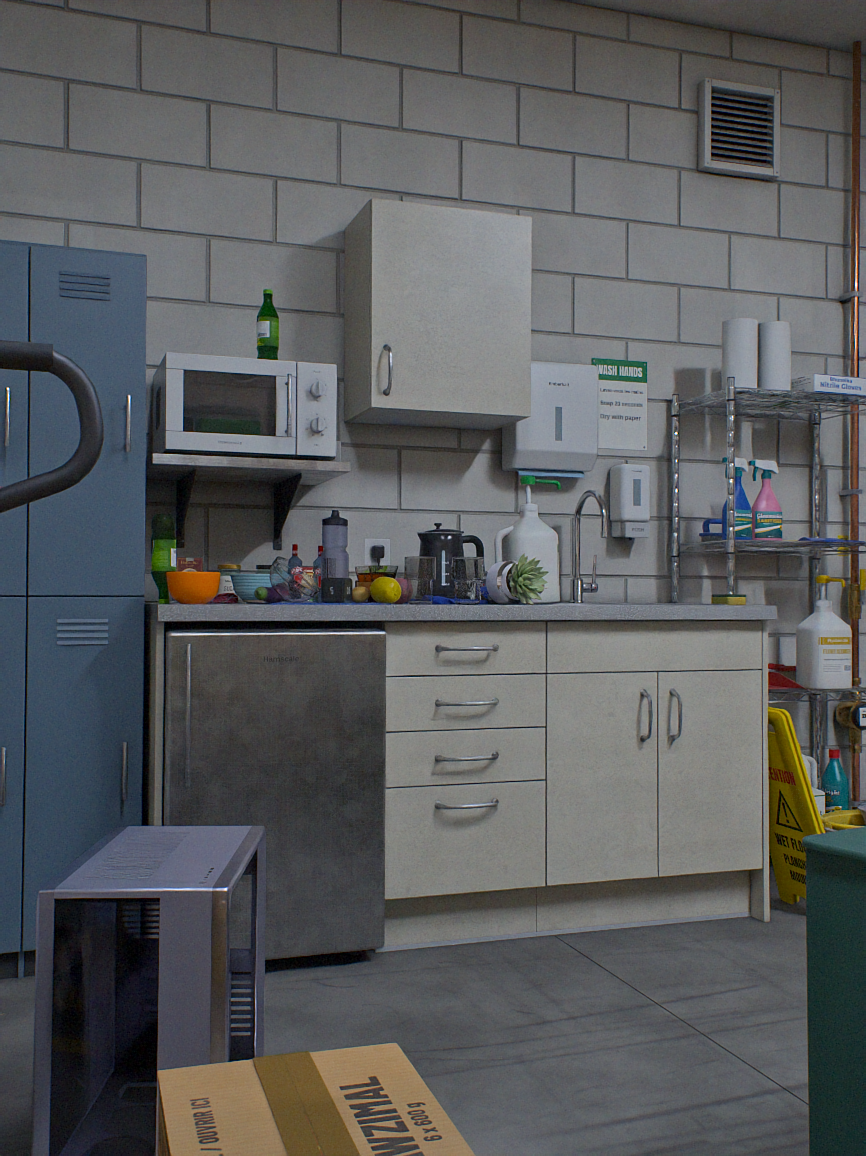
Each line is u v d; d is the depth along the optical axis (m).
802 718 4.090
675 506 3.891
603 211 3.867
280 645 2.848
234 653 2.811
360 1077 0.941
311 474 3.222
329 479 3.359
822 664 3.709
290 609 2.858
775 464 3.777
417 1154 0.814
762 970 2.902
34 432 2.832
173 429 3.016
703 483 3.976
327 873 2.877
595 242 3.856
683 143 3.970
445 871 3.020
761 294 4.070
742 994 2.727
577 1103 2.139
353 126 3.592
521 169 3.773
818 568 4.070
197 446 3.035
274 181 3.514
